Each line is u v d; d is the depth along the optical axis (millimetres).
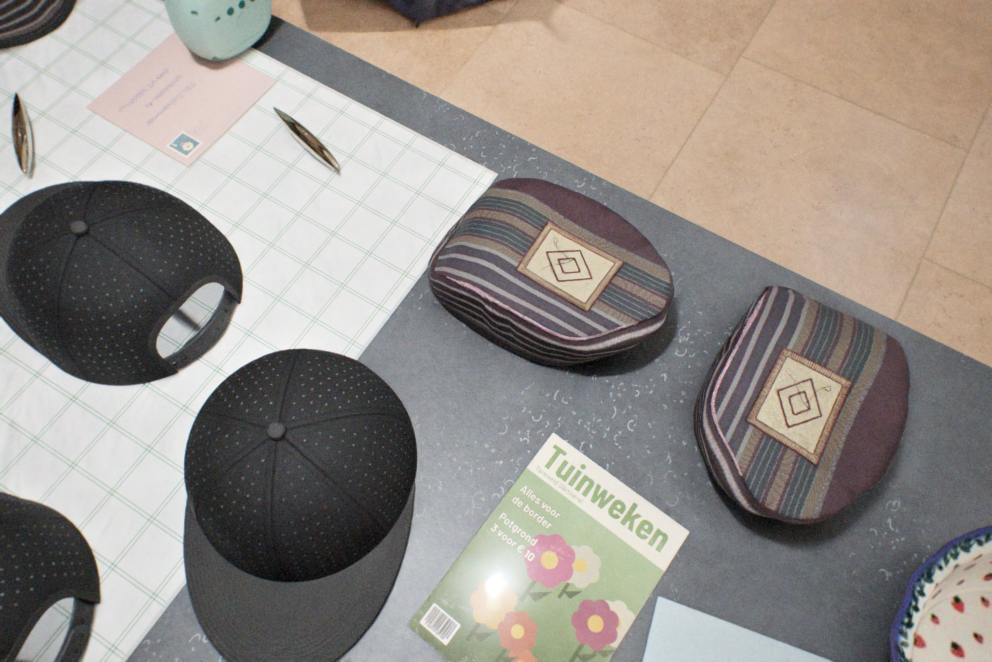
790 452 599
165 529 637
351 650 600
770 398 617
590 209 698
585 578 626
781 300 658
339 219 779
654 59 1947
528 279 658
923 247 1708
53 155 806
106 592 615
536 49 1954
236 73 861
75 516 641
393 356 713
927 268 1684
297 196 791
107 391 691
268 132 827
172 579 620
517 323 656
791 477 592
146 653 596
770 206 1750
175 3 779
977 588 620
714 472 609
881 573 636
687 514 653
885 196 1769
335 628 600
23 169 779
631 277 669
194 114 833
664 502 657
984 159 1823
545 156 823
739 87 1910
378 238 770
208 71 861
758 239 1709
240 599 607
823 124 1862
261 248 762
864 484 593
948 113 1884
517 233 670
